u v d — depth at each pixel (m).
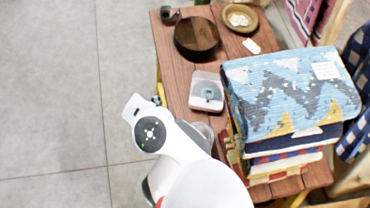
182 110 1.434
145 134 0.740
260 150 1.033
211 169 0.534
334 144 1.566
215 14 1.751
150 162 1.881
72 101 2.047
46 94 2.058
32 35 2.303
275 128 0.959
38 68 2.157
